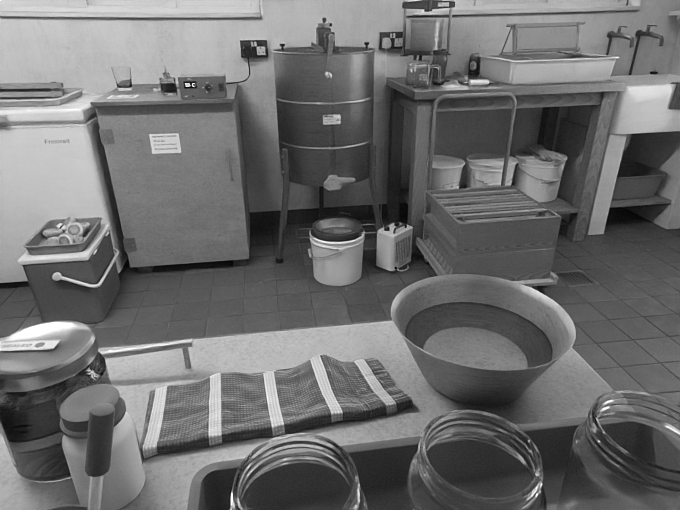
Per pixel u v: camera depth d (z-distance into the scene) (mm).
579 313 2281
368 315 2279
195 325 2219
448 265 2369
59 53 2688
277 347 541
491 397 441
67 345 380
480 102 2566
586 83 2603
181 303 2394
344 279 2510
